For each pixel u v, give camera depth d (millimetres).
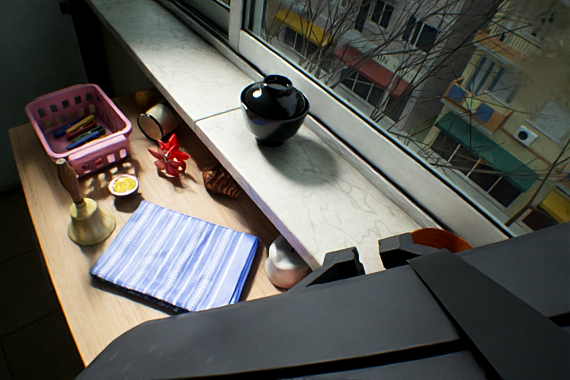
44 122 702
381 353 65
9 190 1463
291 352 76
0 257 1249
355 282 96
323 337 77
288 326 87
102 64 1497
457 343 61
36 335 1090
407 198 493
